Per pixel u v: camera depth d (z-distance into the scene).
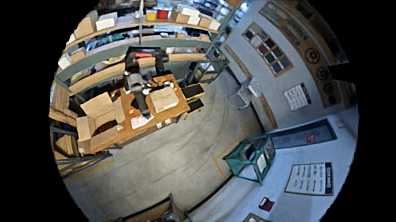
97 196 0.487
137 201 0.835
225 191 1.312
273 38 1.360
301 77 1.271
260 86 2.023
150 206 0.894
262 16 1.185
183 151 1.486
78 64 0.204
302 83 1.297
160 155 1.296
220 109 2.148
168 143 1.418
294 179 0.688
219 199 1.172
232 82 2.759
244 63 2.371
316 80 0.972
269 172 1.159
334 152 0.392
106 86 0.901
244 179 1.376
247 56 2.183
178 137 1.526
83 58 0.214
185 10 0.417
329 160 0.407
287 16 0.745
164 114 0.831
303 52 0.966
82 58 0.207
